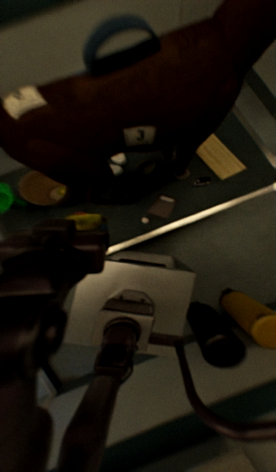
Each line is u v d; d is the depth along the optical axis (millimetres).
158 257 1306
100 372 337
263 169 617
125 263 726
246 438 277
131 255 1307
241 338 1182
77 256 136
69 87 204
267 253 1457
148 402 979
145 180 615
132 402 1018
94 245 151
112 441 849
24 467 80
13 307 78
